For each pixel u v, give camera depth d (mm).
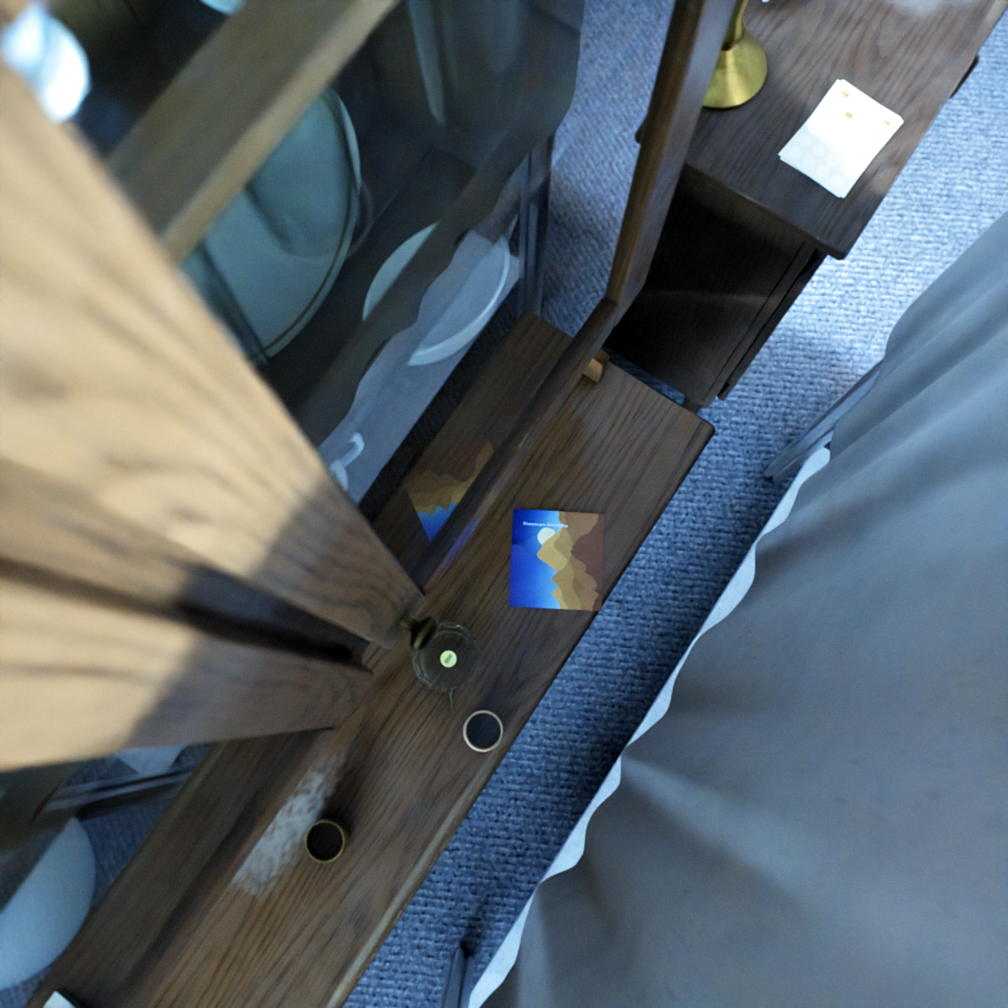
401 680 1078
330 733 746
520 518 1120
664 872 646
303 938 1016
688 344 1710
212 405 240
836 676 558
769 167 1227
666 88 518
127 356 193
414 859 1034
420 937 1811
